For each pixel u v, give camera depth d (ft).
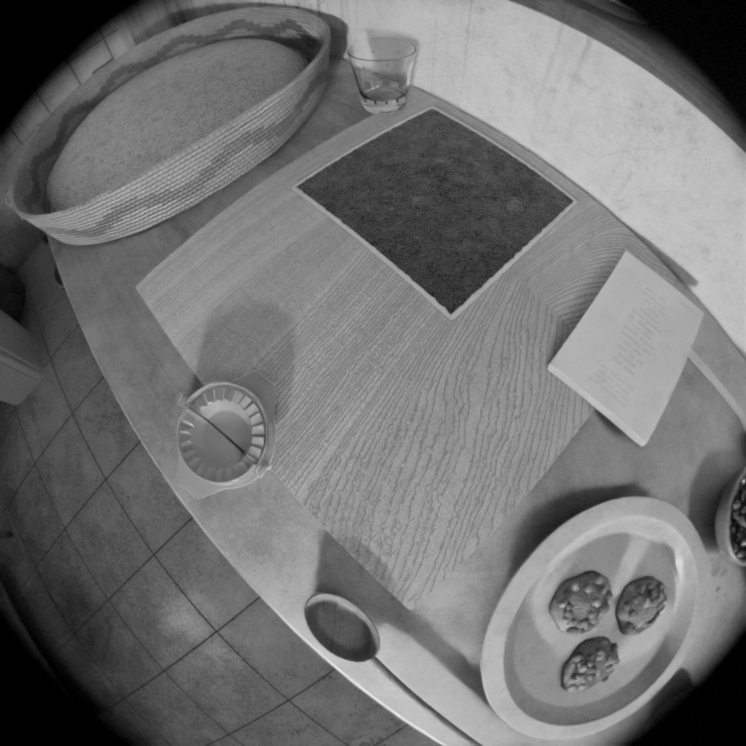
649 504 0.995
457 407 1.187
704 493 1.062
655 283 1.238
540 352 1.231
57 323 4.501
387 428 1.174
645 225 1.318
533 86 1.217
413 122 1.555
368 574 1.054
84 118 1.745
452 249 1.335
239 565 1.063
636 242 1.366
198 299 1.320
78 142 1.572
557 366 1.175
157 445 1.174
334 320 1.278
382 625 1.005
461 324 1.264
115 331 1.303
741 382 1.178
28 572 3.409
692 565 0.925
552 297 1.289
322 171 1.465
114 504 3.763
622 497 1.011
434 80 1.570
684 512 1.049
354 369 1.229
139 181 1.135
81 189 1.414
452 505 1.104
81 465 3.895
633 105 0.940
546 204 1.401
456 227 1.364
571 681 0.858
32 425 4.050
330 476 1.137
